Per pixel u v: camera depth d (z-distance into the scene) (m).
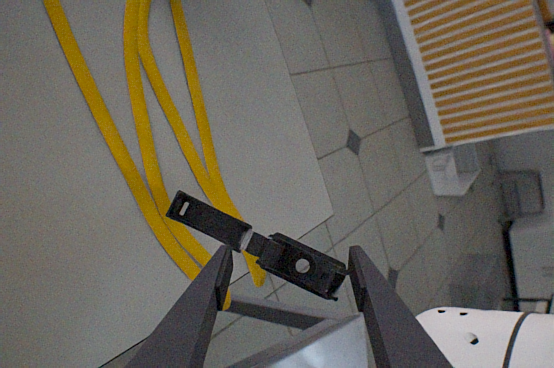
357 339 0.497
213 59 0.288
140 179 0.236
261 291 1.378
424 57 2.176
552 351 0.208
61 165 0.204
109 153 0.225
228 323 1.262
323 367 0.445
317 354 0.440
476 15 1.885
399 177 2.182
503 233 3.663
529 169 3.592
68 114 0.209
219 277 0.143
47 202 0.197
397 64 2.316
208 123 0.277
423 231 2.333
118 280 0.220
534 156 3.515
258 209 0.303
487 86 1.985
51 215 0.197
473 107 2.077
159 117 0.251
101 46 0.226
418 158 2.392
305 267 1.554
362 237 1.854
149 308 0.231
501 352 0.231
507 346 0.231
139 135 0.239
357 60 2.015
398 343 0.105
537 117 1.849
